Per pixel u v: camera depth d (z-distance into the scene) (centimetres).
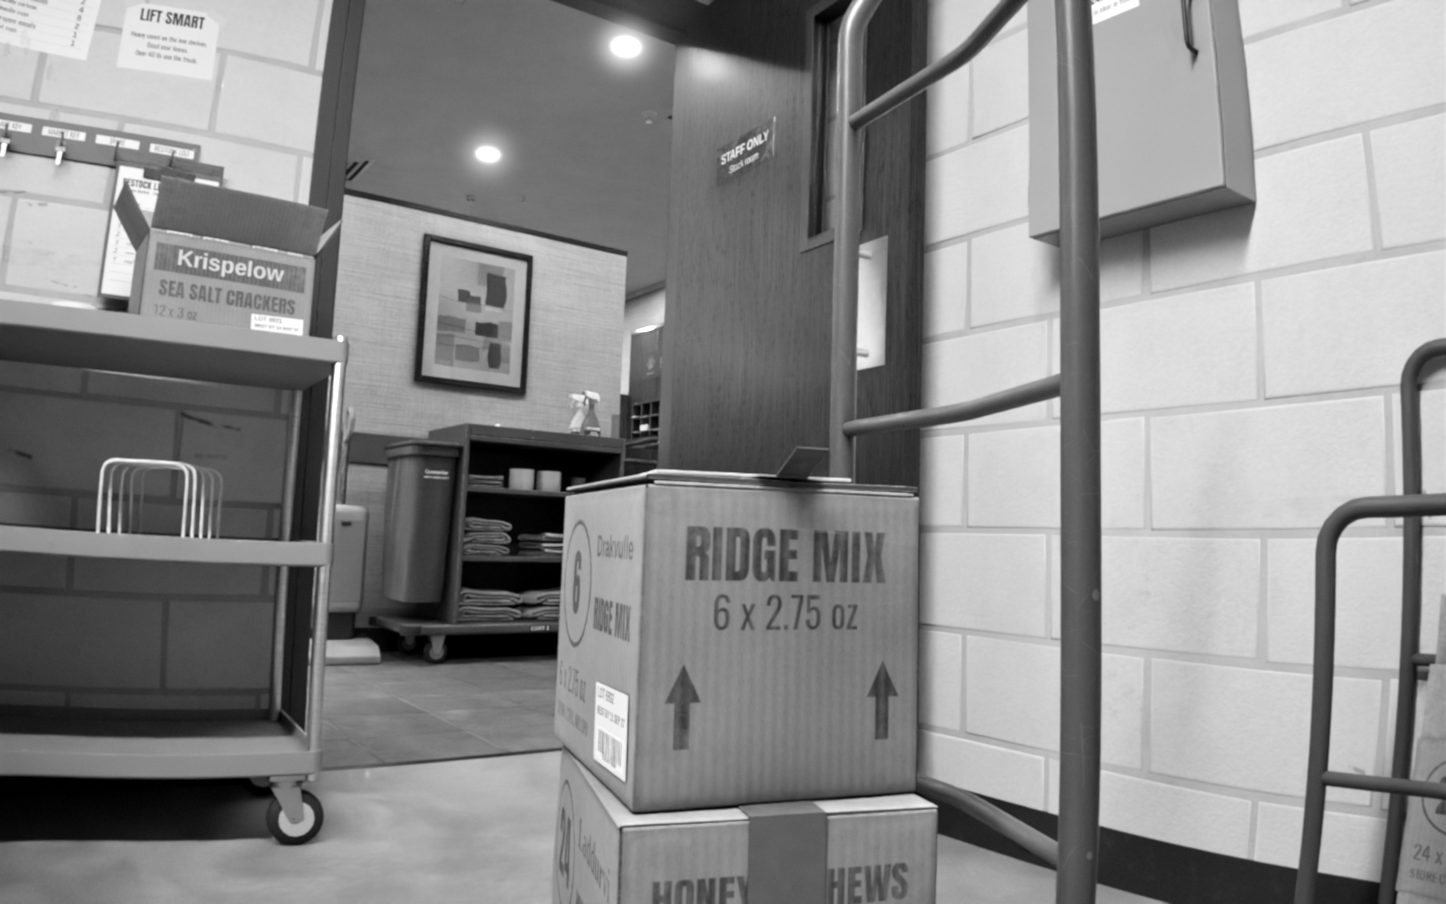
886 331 202.9
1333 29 143.4
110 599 196.2
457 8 416.6
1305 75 147.7
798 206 232.8
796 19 240.0
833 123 243.7
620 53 451.6
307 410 221.2
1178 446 162.5
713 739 59.7
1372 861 128.2
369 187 642.4
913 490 66.3
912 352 198.7
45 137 191.0
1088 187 63.6
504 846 178.6
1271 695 145.6
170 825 172.3
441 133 551.4
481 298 496.1
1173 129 155.7
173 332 162.5
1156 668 162.1
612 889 56.5
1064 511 62.3
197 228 174.0
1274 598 147.0
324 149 226.5
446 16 423.4
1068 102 64.5
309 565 172.5
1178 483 161.9
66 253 194.2
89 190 197.2
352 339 460.1
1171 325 165.4
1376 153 137.7
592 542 71.0
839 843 59.2
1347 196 141.7
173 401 206.1
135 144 202.5
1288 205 149.8
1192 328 162.2
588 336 530.6
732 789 59.8
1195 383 161.0
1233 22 155.7
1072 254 63.4
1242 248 155.9
